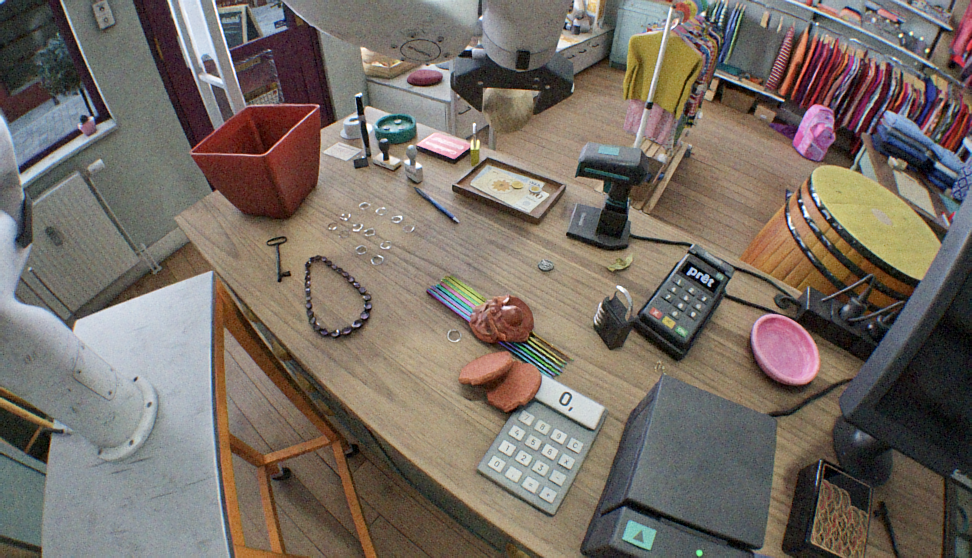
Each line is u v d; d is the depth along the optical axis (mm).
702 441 319
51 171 1162
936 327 207
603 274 616
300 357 501
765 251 1044
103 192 1429
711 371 492
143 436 355
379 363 501
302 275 603
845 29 2479
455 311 555
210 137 616
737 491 282
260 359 701
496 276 610
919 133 1231
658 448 316
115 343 447
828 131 2597
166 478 333
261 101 1963
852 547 272
